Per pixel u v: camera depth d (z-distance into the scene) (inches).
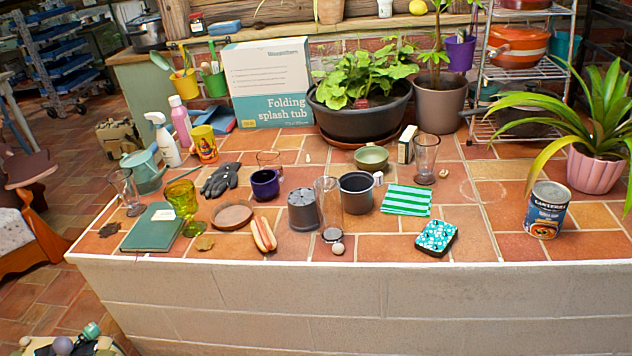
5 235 65.17
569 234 33.44
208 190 45.61
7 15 127.31
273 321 41.51
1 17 127.85
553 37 44.66
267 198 43.17
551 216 31.83
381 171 46.24
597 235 32.78
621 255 30.38
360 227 38.08
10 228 65.43
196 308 42.15
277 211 41.91
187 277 39.00
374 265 33.63
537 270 31.39
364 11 59.24
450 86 51.72
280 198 43.93
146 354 51.10
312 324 40.85
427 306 36.66
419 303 36.54
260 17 61.87
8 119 105.48
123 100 160.91
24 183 64.08
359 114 46.06
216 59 60.38
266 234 36.87
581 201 37.07
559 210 31.36
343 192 38.44
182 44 59.62
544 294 33.77
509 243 33.62
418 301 36.38
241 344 45.42
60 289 67.75
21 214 66.91
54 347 41.97
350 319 39.15
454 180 42.88
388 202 40.62
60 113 149.86
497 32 43.62
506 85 53.10
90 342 44.19
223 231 40.07
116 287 42.18
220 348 46.33
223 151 55.68
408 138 45.42
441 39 53.20
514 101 40.29
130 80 75.95
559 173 41.50
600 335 36.52
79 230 83.26
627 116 40.78
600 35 51.92
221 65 60.17
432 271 32.97
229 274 37.70
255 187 42.50
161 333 46.77
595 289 32.66
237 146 56.46
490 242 34.06
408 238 35.92
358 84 52.18
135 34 68.52
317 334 41.88
